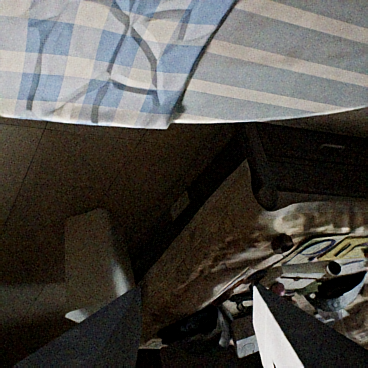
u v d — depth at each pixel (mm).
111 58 455
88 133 2042
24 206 2436
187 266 2323
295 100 567
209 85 515
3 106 479
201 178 2482
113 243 2515
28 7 393
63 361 84
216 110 554
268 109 571
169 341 2669
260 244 2053
